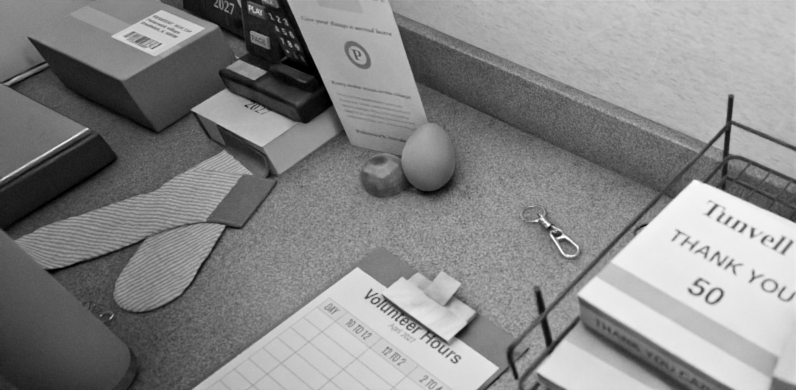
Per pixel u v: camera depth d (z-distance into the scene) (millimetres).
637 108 809
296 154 877
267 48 870
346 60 795
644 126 797
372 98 830
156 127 907
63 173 828
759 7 634
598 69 800
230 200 830
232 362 698
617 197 855
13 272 555
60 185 830
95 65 867
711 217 561
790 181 661
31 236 794
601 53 781
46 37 902
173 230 804
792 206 685
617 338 518
